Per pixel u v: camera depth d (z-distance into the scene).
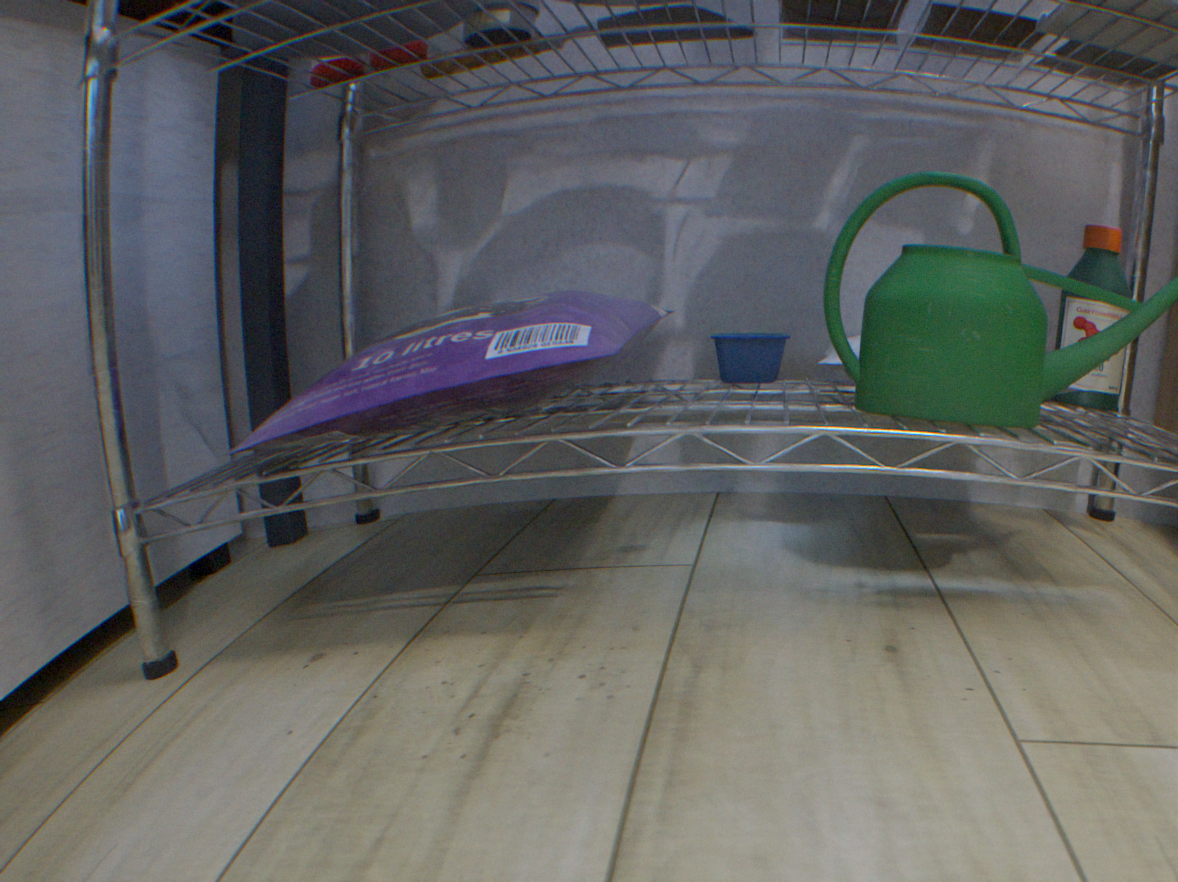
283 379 0.655
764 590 0.596
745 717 0.429
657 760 0.390
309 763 0.375
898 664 0.497
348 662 0.479
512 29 0.423
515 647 0.496
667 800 0.363
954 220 0.712
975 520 0.830
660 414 0.814
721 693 0.451
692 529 0.737
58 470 0.399
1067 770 0.407
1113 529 0.871
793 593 0.593
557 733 0.407
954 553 0.712
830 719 0.433
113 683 0.465
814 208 0.695
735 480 0.873
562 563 0.644
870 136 0.643
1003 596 0.622
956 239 0.727
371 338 0.708
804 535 0.731
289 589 0.617
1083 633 0.571
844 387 0.829
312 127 0.516
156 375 0.492
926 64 0.586
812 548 0.695
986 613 0.585
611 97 0.580
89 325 0.295
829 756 0.402
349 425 0.412
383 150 0.563
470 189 0.621
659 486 0.867
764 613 0.556
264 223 0.519
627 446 0.833
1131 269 0.717
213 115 0.399
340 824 0.333
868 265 0.742
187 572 0.707
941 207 0.702
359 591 0.600
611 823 0.346
